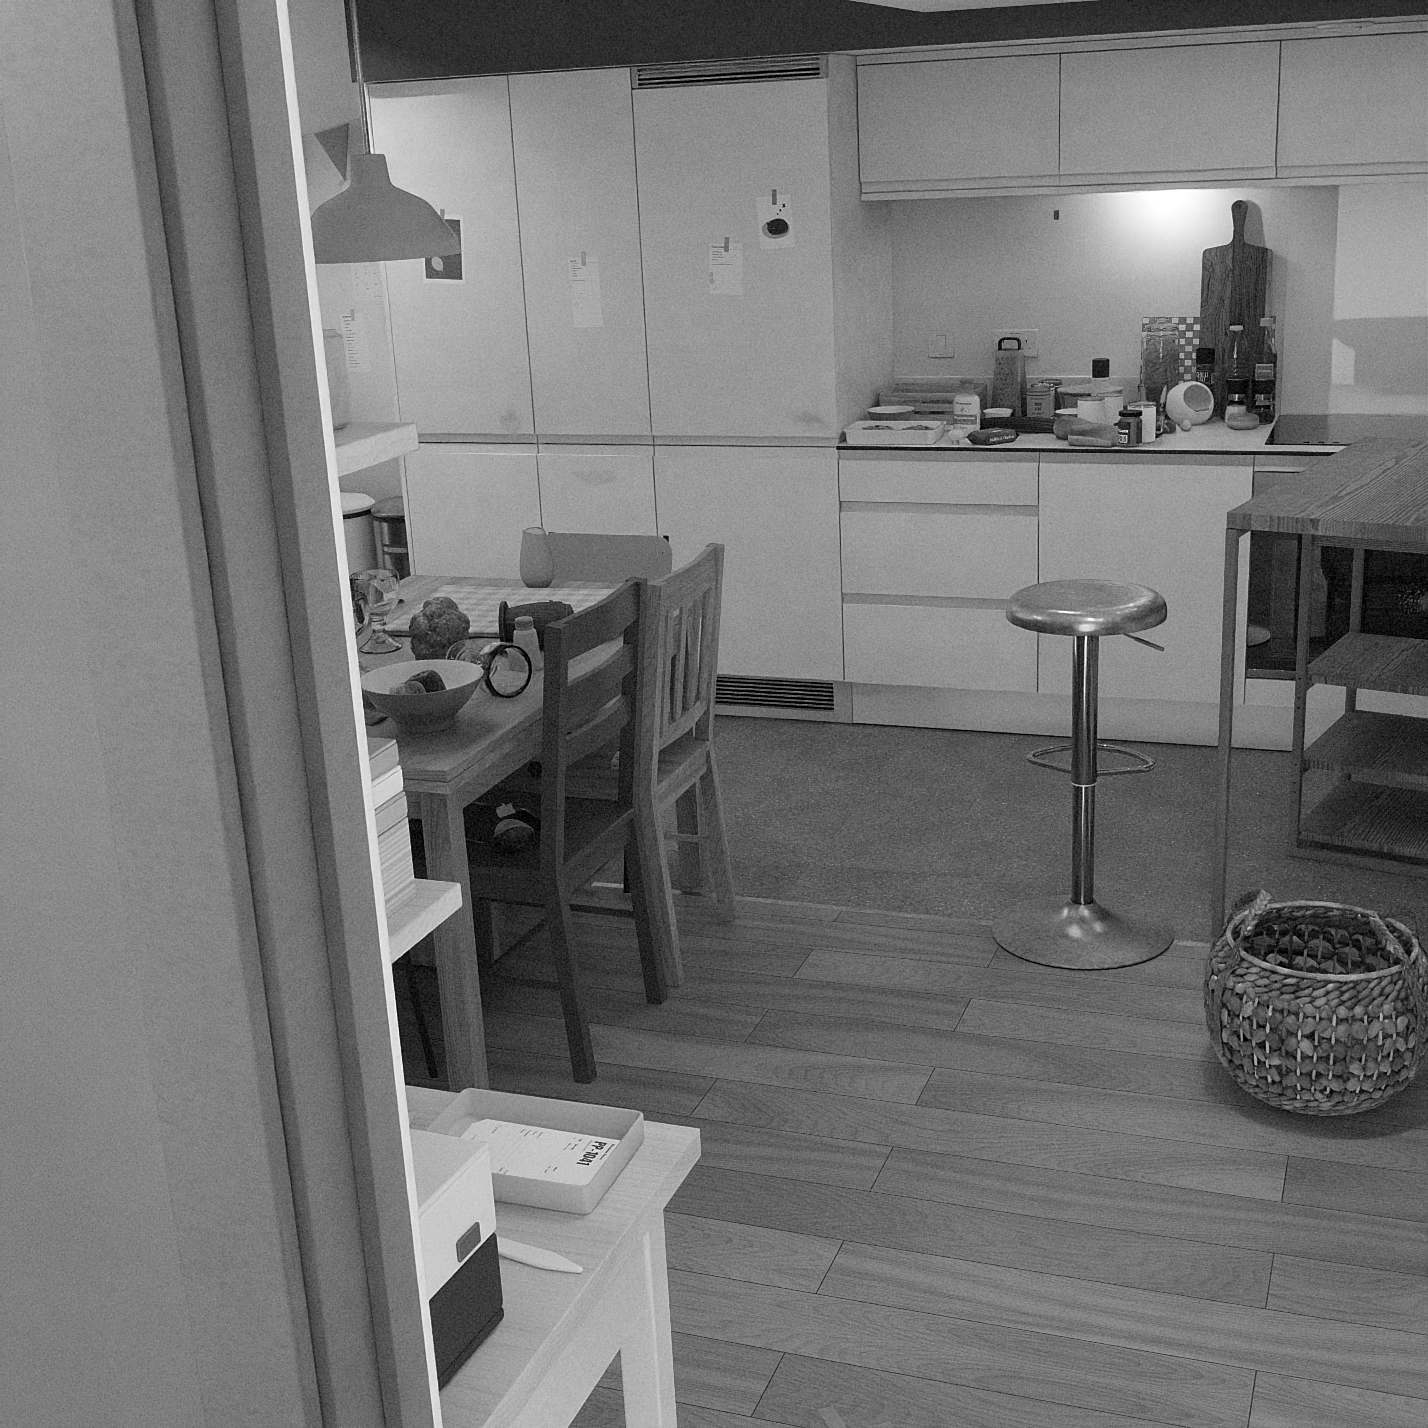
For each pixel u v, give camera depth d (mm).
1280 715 5444
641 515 5883
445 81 5677
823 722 5954
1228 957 3508
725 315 5590
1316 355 5656
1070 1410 2735
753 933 4418
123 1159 991
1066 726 5682
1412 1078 3471
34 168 807
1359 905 4402
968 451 5472
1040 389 5756
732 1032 3938
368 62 5679
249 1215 949
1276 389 5722
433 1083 3786
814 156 5354
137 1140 983
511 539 6070
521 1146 1764
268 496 880
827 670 5820
